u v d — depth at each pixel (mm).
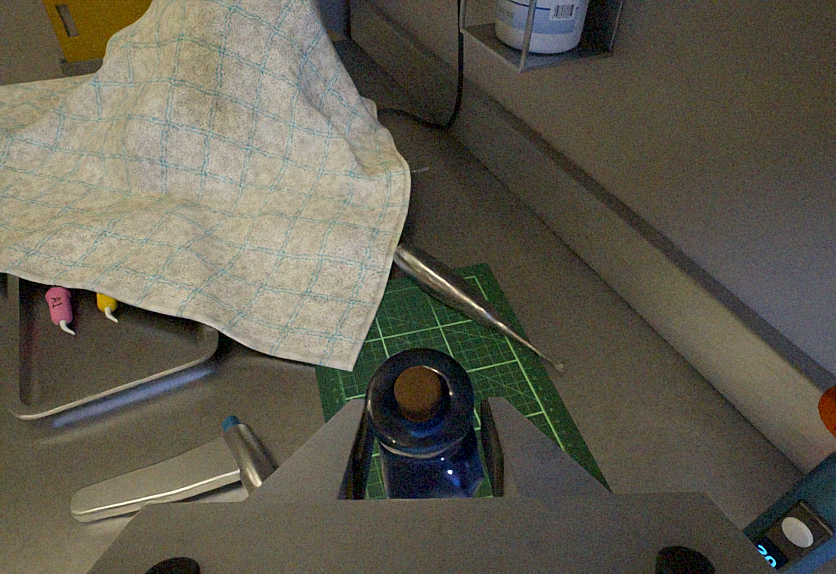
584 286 519
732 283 423
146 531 69
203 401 407
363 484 125
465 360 446
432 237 558
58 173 594
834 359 369
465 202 603
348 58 858
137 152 556
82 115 606
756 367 400
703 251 439
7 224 530
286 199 557
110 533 337
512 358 450
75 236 498
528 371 441
